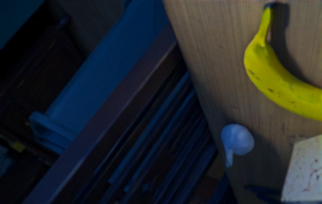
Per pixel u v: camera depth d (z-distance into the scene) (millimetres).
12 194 2105
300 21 251
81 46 2252
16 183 2152
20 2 1595
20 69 1719
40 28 1941
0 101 1639
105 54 836
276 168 557
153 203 546
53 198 302
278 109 382
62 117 741
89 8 1750
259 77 294
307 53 278
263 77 293
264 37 269
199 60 370
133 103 350
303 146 409
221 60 349
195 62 378
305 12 241
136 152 435
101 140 328
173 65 391
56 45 1887
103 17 1763
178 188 608
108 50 843
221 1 272
